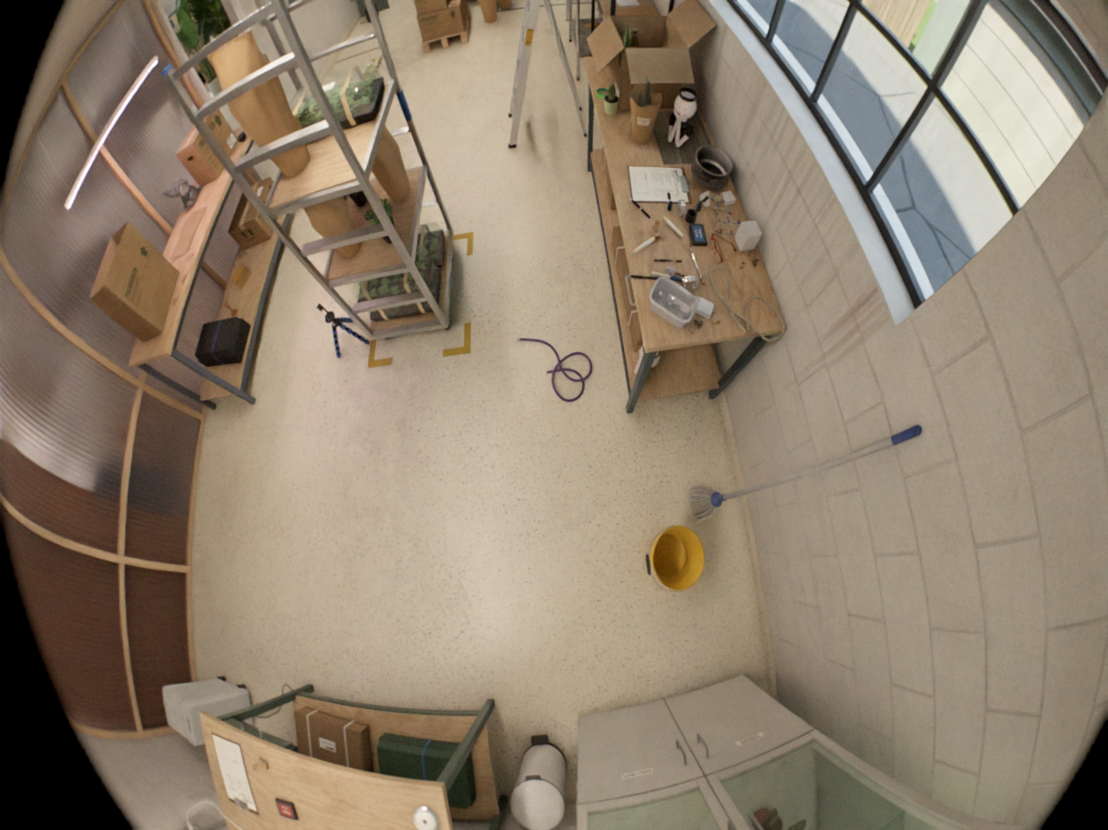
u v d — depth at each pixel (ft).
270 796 2.108
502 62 11.645
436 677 5.188
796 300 4.289
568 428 6.898
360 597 5.597
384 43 4.245
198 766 2.480
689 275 4.812
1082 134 0.655
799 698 4.186
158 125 13.836
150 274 4.085
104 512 3.132
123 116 10.509
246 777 2.113
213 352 6.151
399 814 2.384
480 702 5.077
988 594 1.575
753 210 5.051
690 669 5.337
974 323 1.863
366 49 12.809
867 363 3.133
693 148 5.795
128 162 12.794
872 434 3.102
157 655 3.482
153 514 4.614
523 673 5.304
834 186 3.325
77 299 5.383
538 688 5.217
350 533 6.016
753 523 5.902
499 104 10.599
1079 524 0.849
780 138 4.077
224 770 2.038
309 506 6.137
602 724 4.478
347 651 5.196
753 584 5.848
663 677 5.298
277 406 6.870
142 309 3.879
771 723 3.425
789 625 4.655
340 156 4.135
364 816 2.300
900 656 2.438
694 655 5.425
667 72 5.248
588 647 5.496
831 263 3.536
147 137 13.541
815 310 3.923
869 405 3.135
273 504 6.077
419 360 7.354
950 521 2.084
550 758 4.420
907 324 2.570
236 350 6.442
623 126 5.962
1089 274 0.828
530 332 7.623
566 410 7.026
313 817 2.145
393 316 6.856
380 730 4.297
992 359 1.715
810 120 3.763
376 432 6.765
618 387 7.211
